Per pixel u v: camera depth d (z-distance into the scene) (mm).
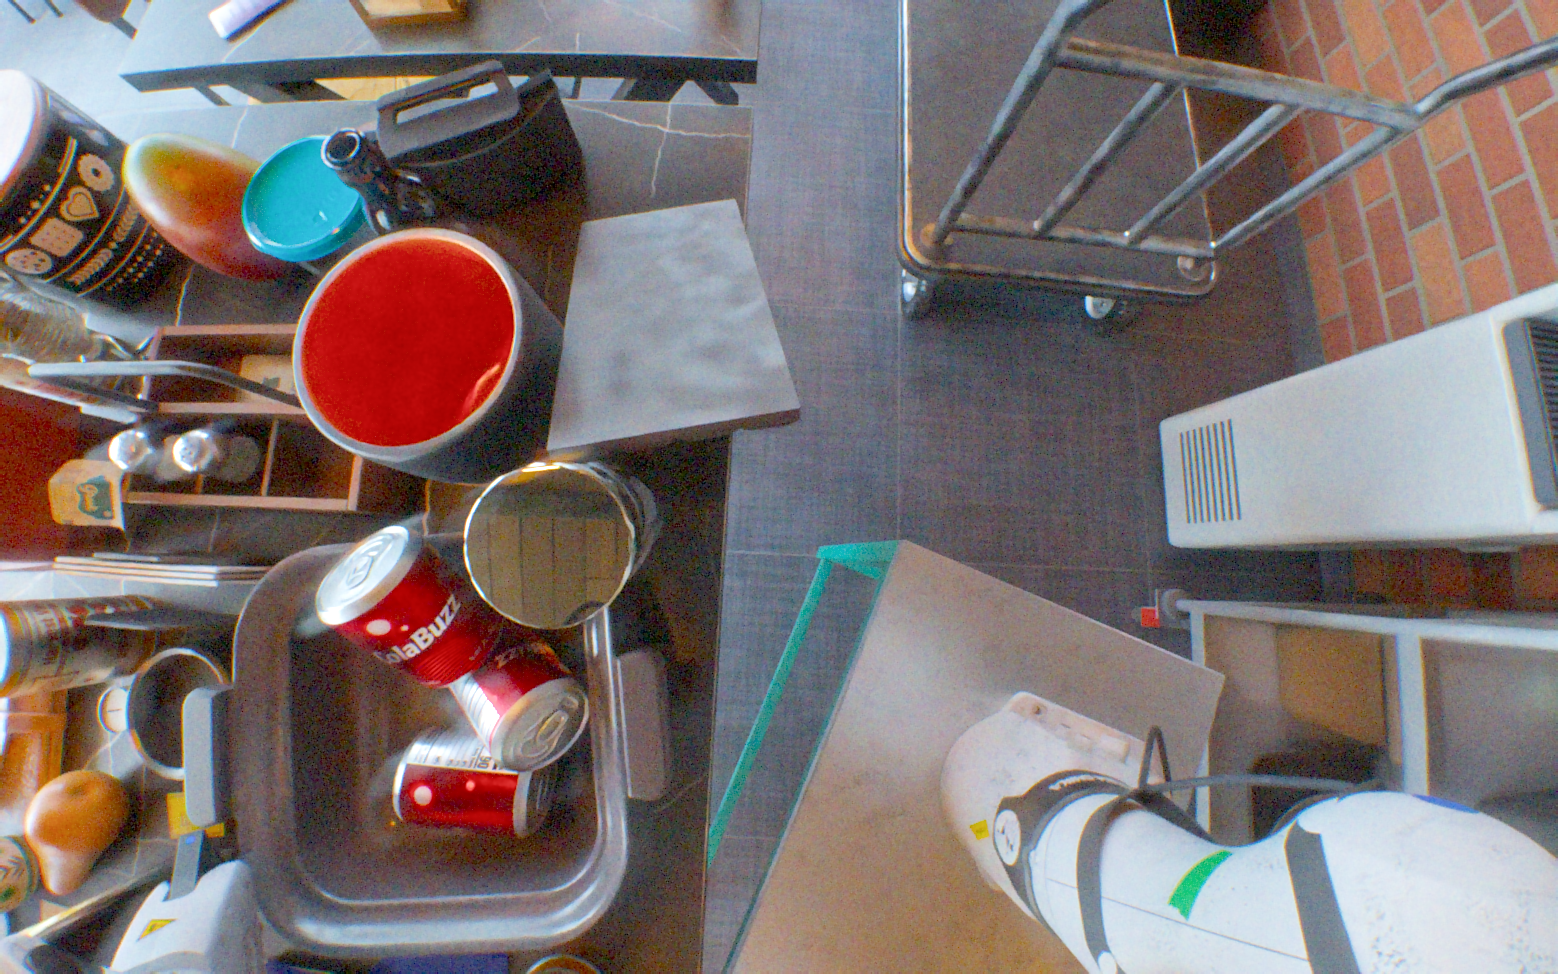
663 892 369
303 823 316
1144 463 1196
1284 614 765
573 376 310
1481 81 484
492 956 356
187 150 342
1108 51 562
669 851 375
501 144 389
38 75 1354
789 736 1079
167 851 362
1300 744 902
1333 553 1132
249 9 496
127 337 435
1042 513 1171
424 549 290
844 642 1115
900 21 1067
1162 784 318
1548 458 513
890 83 1365
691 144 477
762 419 281
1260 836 869
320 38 496
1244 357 1250
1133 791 326
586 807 372
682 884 371
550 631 396
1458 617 842
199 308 441
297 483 388
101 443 407
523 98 385
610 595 206
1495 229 830
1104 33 1063
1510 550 790
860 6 1412
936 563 518
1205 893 225
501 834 319
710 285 364
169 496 352
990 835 403
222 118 478
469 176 404
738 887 1025
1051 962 455
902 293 1218
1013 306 1258
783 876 465
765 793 1059
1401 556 989
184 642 364
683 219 435
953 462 1187
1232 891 213
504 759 297
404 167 385
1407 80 965
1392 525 697
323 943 284
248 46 494
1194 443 1085
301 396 270
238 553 404
